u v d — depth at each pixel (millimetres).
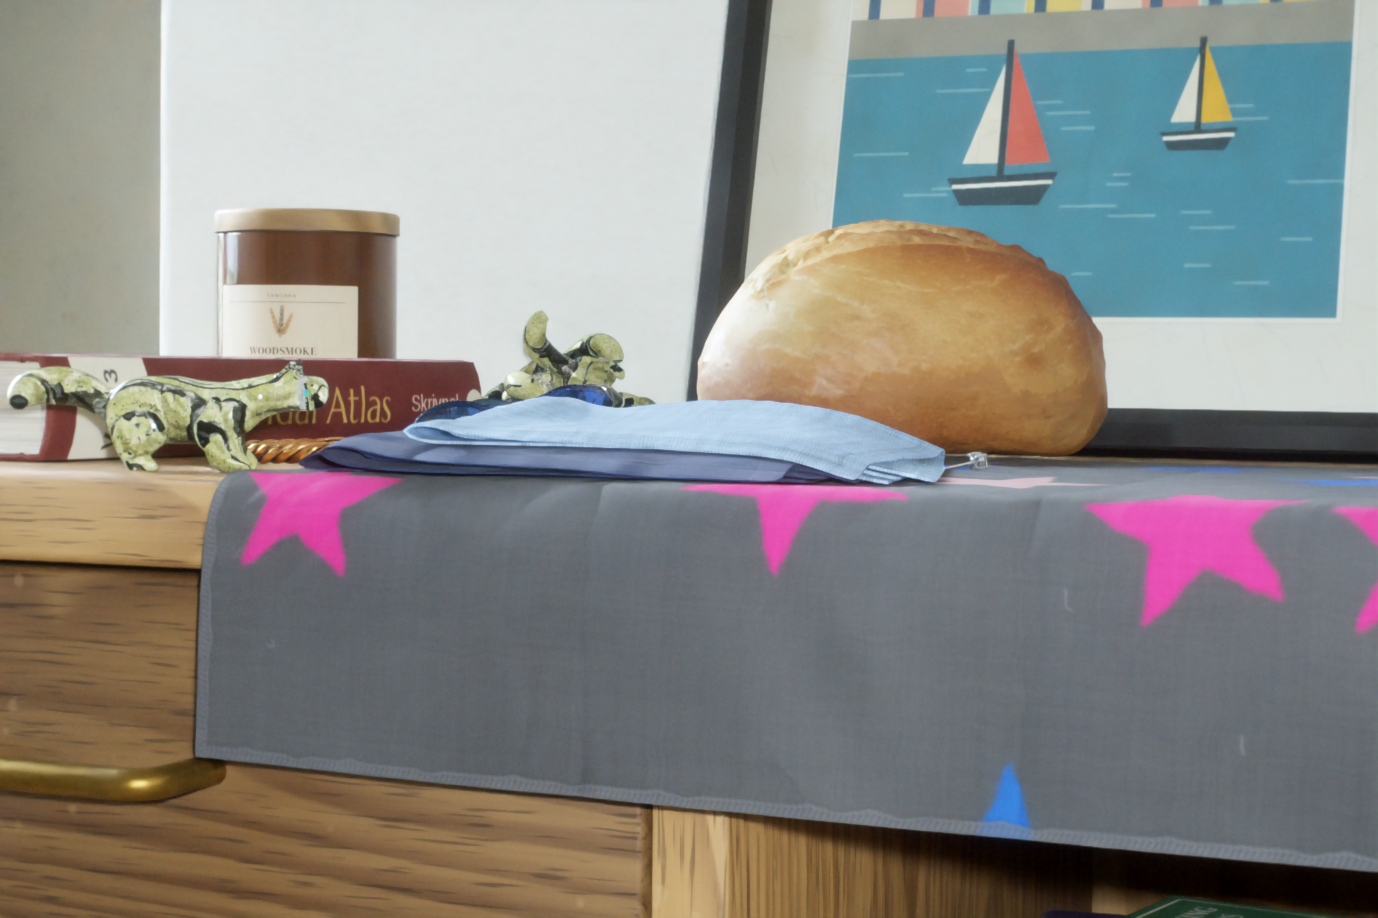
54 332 2969
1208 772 588
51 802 742
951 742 613
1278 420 924
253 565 687
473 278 1160
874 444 745
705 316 1017
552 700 653
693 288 1118
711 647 635
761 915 684
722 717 634
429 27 1165
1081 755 600
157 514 711
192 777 704
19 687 746
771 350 848
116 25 2924
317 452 697
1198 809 589
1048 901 957
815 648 625
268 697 685
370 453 680
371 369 919
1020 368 853
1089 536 604
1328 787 578
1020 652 607
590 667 649
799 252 869
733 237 1022
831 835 733
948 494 626
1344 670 577
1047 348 861
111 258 2936
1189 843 590
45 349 2975
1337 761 577
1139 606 595
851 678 622
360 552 675
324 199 1188
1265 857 583
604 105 1132
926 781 615
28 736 745
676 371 1122
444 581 664
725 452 673
